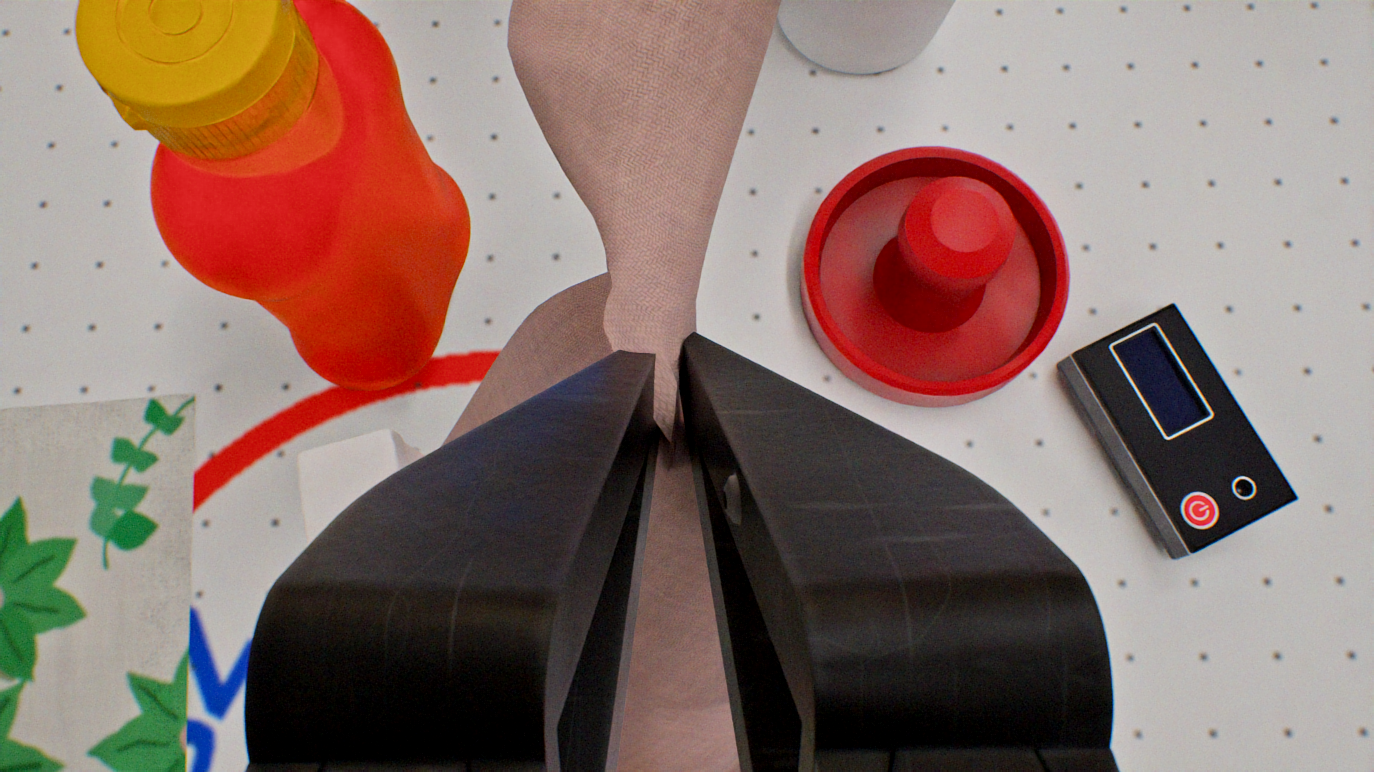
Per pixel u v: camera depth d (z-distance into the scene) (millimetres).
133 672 397
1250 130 440
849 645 71
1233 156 437
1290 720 385
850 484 91
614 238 130
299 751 72
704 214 136
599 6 131
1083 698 71
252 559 407
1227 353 418
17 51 462
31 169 448
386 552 80
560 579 76
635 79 129
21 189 446
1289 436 409
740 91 136
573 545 82
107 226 441
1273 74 446
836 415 108
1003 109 445
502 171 443
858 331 414
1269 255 427
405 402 421
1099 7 455
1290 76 445
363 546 80
